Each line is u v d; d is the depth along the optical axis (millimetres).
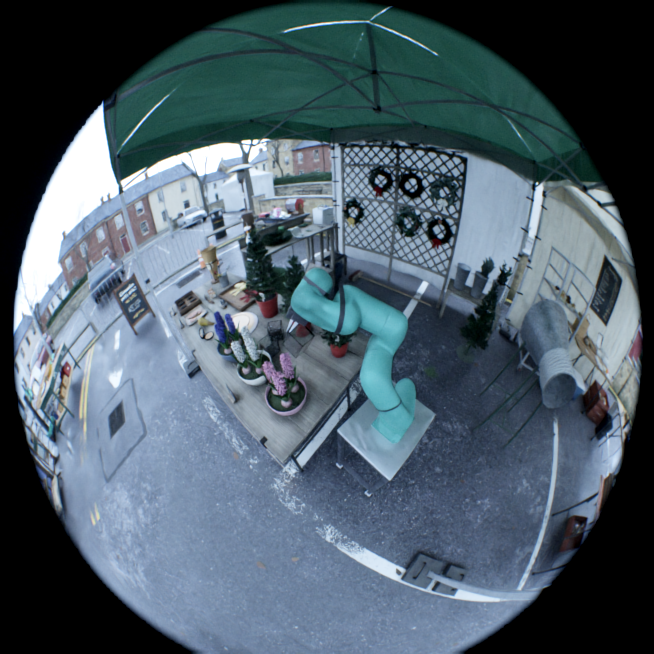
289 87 860
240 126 1199
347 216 2741
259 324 1224
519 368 1590
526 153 664
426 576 612
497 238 1643
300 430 755
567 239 818
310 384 907
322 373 947
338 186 2675
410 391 597
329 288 477
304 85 887
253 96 827
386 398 475
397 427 550
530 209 1072
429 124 1288
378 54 440
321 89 1016
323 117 1660
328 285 472
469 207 1691
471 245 1949
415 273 2781
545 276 1330
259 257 994
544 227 1046
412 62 418
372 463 697
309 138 1875
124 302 2192
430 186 1873
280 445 711
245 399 856
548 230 1017
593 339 832
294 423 777
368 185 2402
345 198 2619
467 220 1807
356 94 1131
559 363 526
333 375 936
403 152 1778
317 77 799
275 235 2021
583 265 721
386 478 665
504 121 509
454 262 2249
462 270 1890
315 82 873
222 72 376
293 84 829
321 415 799
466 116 804
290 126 1606
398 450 722
